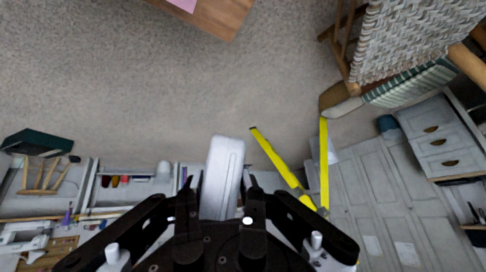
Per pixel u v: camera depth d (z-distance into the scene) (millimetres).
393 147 2247
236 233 88
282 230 117
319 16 838
